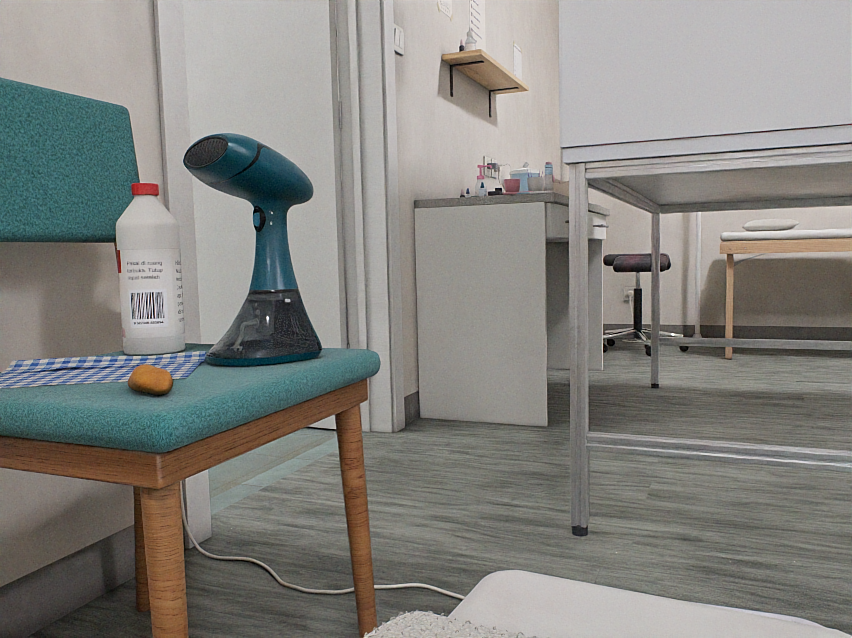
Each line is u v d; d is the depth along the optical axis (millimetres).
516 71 3699
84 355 1231
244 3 2397
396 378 2374
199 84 2509
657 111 1326
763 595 1212
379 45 2258
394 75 2328
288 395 797
